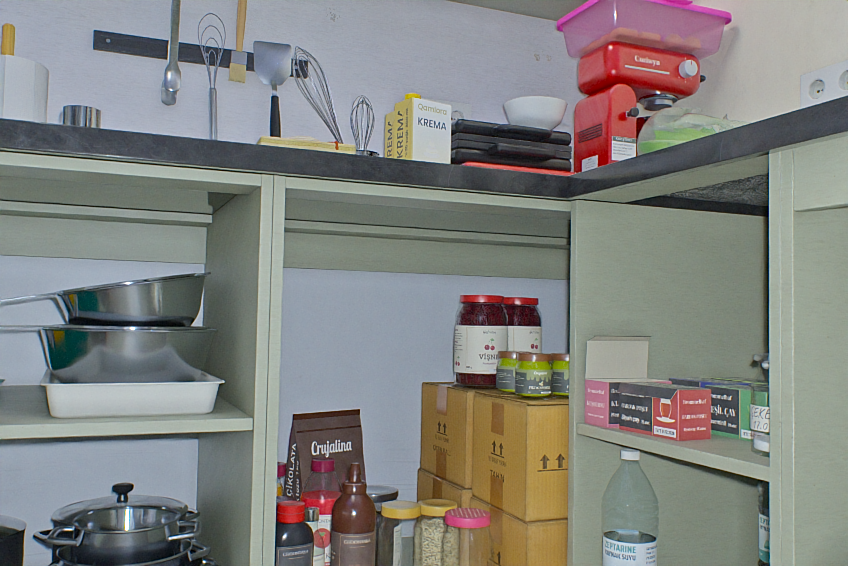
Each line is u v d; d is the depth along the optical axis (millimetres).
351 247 1894
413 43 2006
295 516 1275
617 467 1393
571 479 1364
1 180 1305
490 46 2090
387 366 1936
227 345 1432
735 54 1841
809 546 941
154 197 1461
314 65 1904
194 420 1145
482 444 1525
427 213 1606
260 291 1185
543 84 2148
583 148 1809
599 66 1764
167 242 1733
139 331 1195
